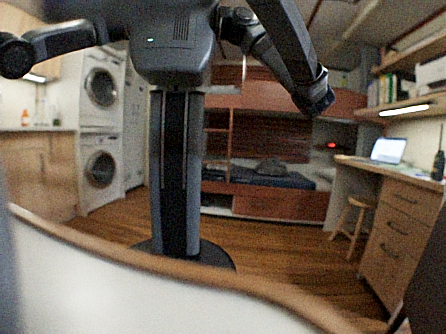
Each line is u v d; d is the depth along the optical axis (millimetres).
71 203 1451
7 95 1057
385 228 770
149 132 705
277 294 101
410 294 405
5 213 56
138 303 95
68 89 1376
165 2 58
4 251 54
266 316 92
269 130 2295
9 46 227
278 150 2293
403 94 955
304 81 353
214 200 2180
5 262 53
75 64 1321
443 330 193
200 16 464
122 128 2046
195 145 723
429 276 338
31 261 103
